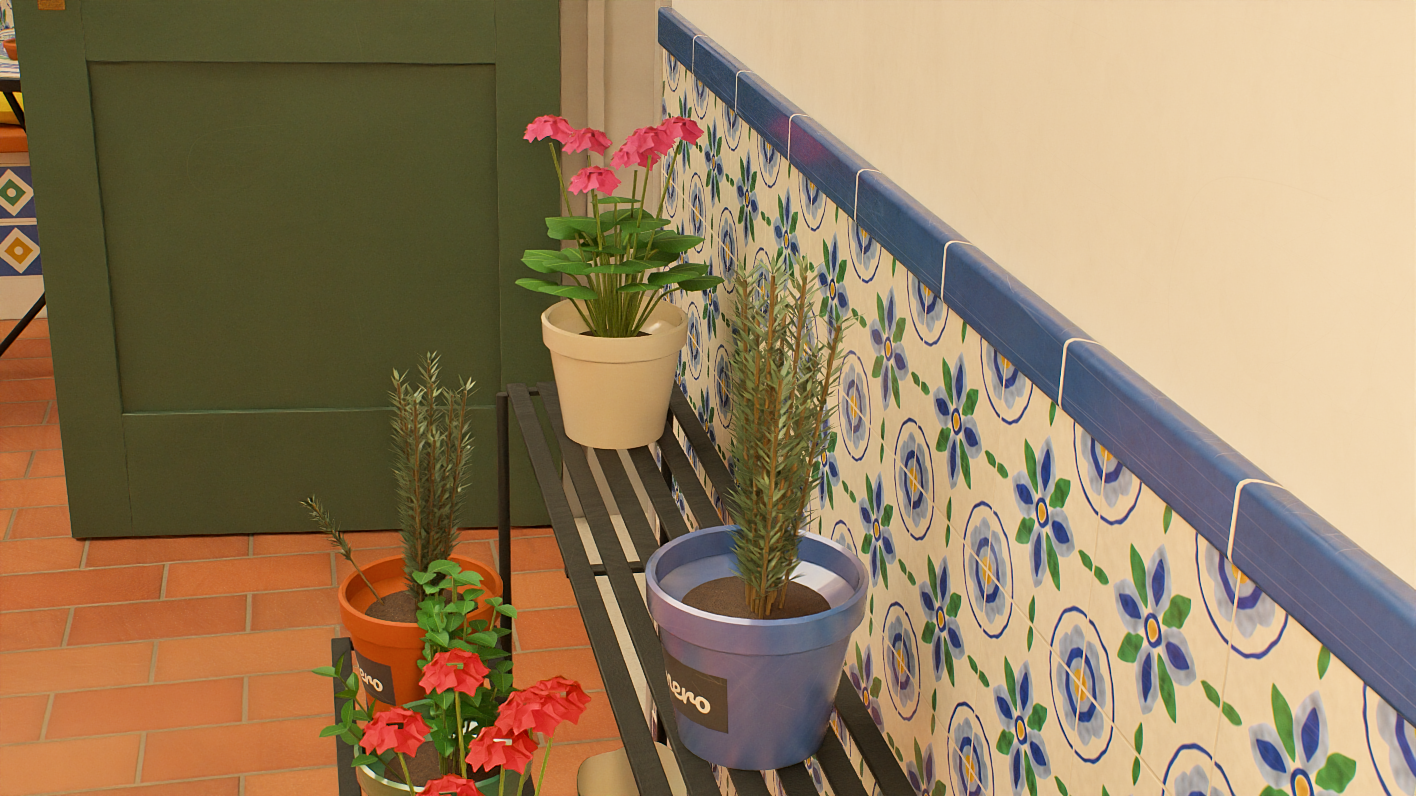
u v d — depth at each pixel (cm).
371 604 191.4
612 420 181.6
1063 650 106.0
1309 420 80.3
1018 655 113.0
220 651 284.9
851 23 143.3
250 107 298.1
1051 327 103.4
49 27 288.9
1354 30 75.4
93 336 307.6
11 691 272.3
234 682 276.1
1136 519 95.5
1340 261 77.2
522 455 323.9
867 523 142.9
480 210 308.5
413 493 180.6
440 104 301.3
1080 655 103.7
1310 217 79.3
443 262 311.0
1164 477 90.3
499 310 315.2
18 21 288.1
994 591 116.4
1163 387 93.9
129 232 303.4
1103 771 101.5
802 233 157.1
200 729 263.3
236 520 322.4
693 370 205.8
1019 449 110.9
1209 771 89.2
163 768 253.6
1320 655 78.6
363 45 295.2
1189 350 90.9
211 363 313.0
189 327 310.3
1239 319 85.8
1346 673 76.7
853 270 142.9
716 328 192.8
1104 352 98.8
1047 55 106.1
